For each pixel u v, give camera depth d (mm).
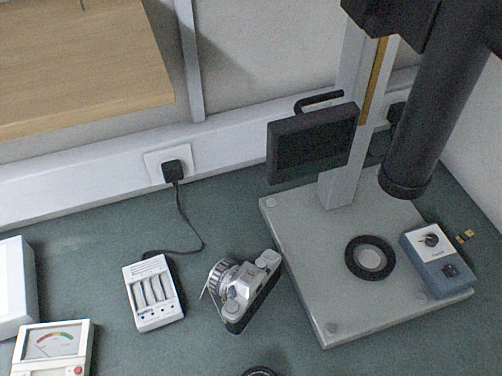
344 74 627
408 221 832
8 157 738
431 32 435
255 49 735
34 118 420
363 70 592
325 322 715
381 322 714
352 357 708
